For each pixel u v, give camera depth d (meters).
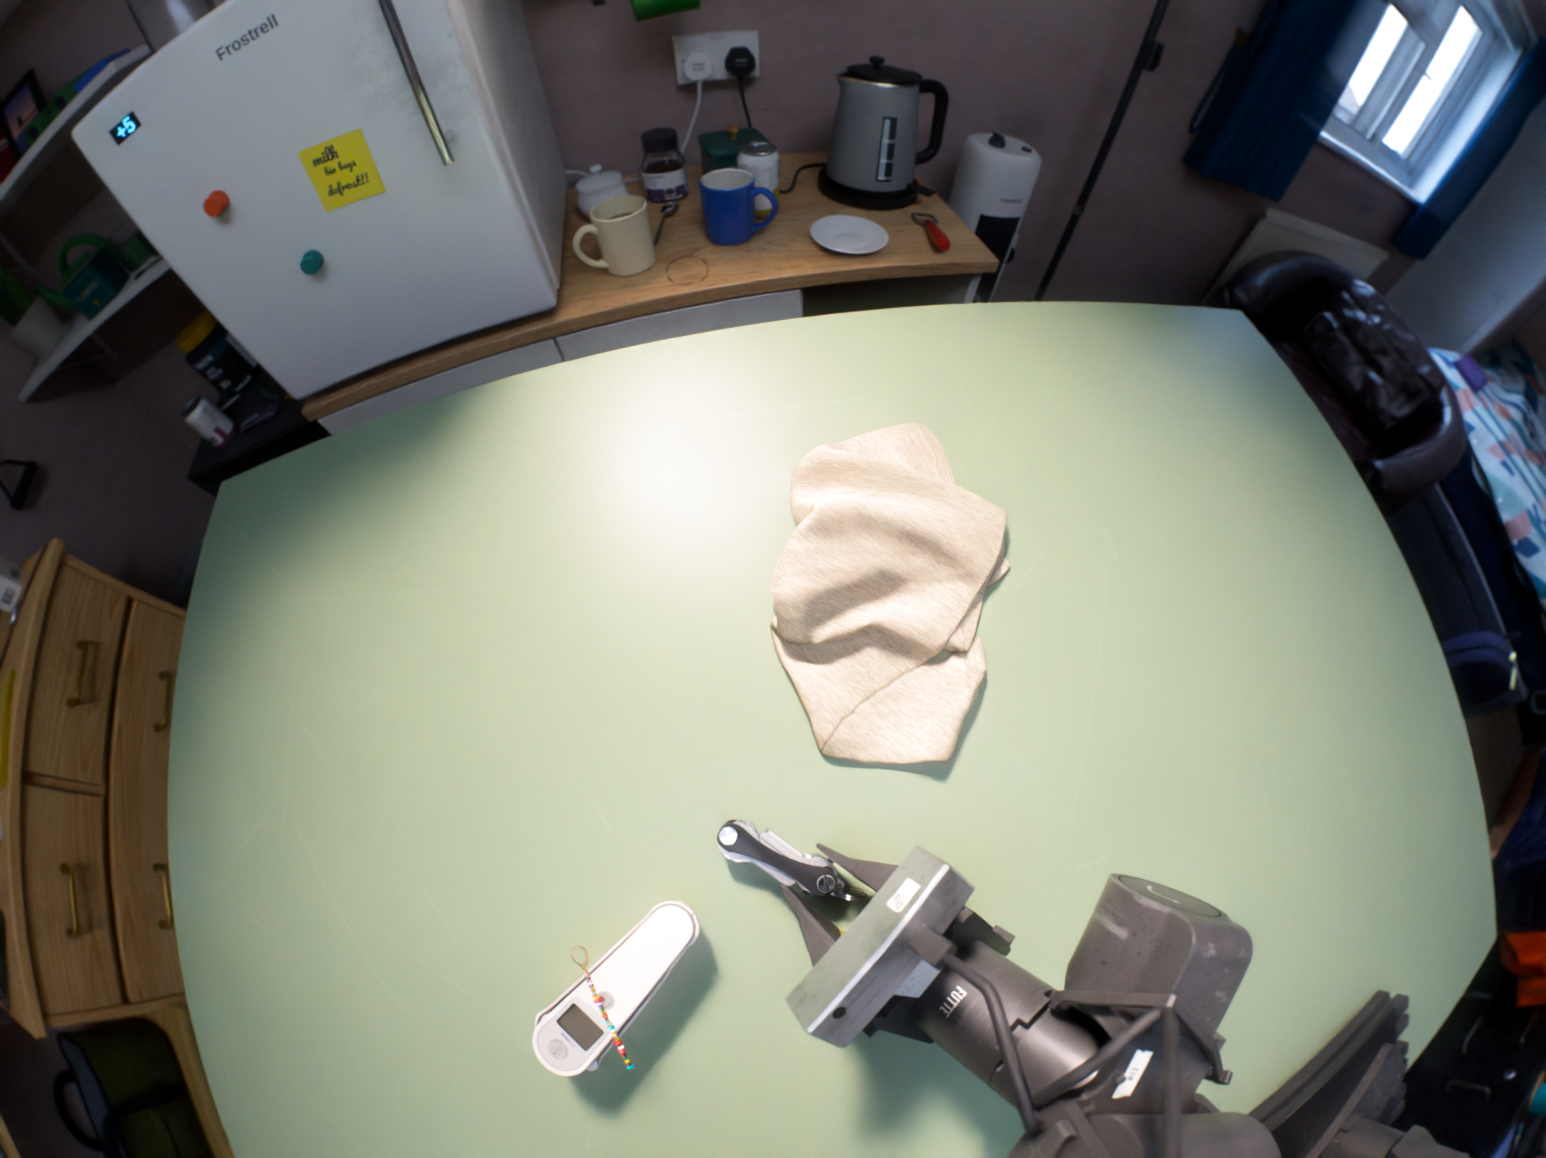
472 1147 0.184
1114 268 1.279
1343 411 1.057
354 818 0.285
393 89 0.272
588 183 0.644
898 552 0.351
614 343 0.667
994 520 0.376
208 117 0.190
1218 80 0.654
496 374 0.645
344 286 0.426
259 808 0.277
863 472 0.381
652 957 0.230
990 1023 0.158
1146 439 0.438
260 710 0.312
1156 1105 0.094
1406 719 0.305
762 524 0.390
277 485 0.411
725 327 0.697
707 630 0.355
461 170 0.375
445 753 0.312
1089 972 0.143
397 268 0.440
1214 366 0.498
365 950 0.243
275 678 0.325
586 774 0.312
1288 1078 0.177
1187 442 0.440
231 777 0.284
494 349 0.604
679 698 0.335
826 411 0.438
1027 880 0.282
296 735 0.307
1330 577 0.376
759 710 0.333
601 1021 0.208
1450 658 0.859
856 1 0.569
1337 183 0.894
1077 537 0.390
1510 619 0.720
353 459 0.422
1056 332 0.499
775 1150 0.203
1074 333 0.500
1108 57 0.660
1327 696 0.324
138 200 0.200
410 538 0.384
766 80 0.692
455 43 0.261
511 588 0.366
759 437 0.425
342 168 0.313
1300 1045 0.190
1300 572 0.378
